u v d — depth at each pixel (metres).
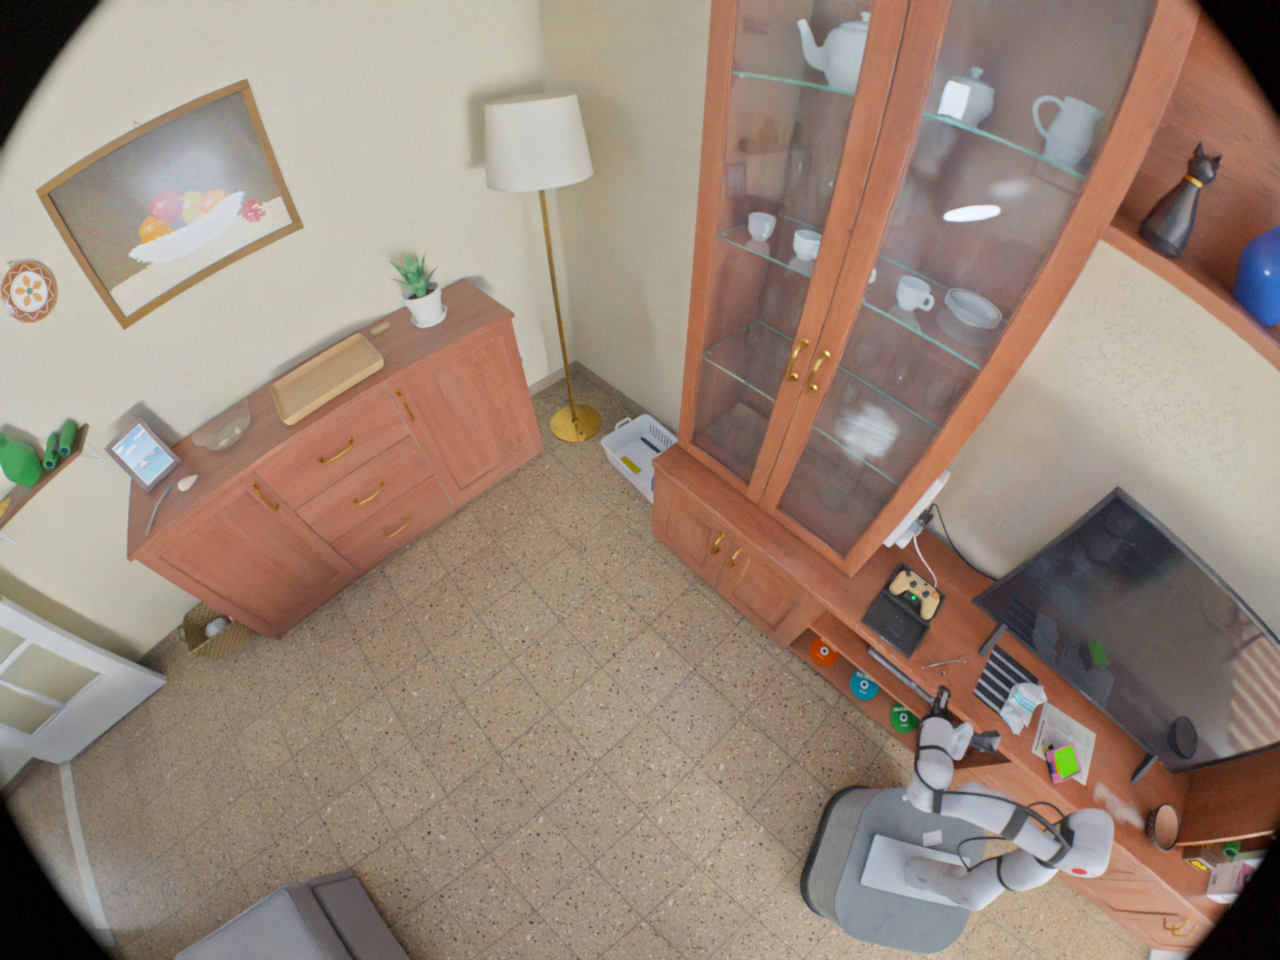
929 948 0.712
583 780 1.300
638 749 1.371
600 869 1.116
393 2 0.833
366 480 1.465
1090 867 0.354
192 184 0.776
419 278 1.342
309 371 1.333
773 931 0.975
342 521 1.473
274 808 1.099
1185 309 0.482
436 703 1.435
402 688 1.457
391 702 1.420
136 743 1.098
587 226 1.752
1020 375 0.850
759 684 1.512
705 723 1.428
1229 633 0.466
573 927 0.991
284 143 0.914
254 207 0.962
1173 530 0.666
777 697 1.480
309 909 0.689
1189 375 0.526
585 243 1.835
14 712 0.653
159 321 0.907
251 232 1.000
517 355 1.670
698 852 1.153
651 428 2.215
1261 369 0.388
